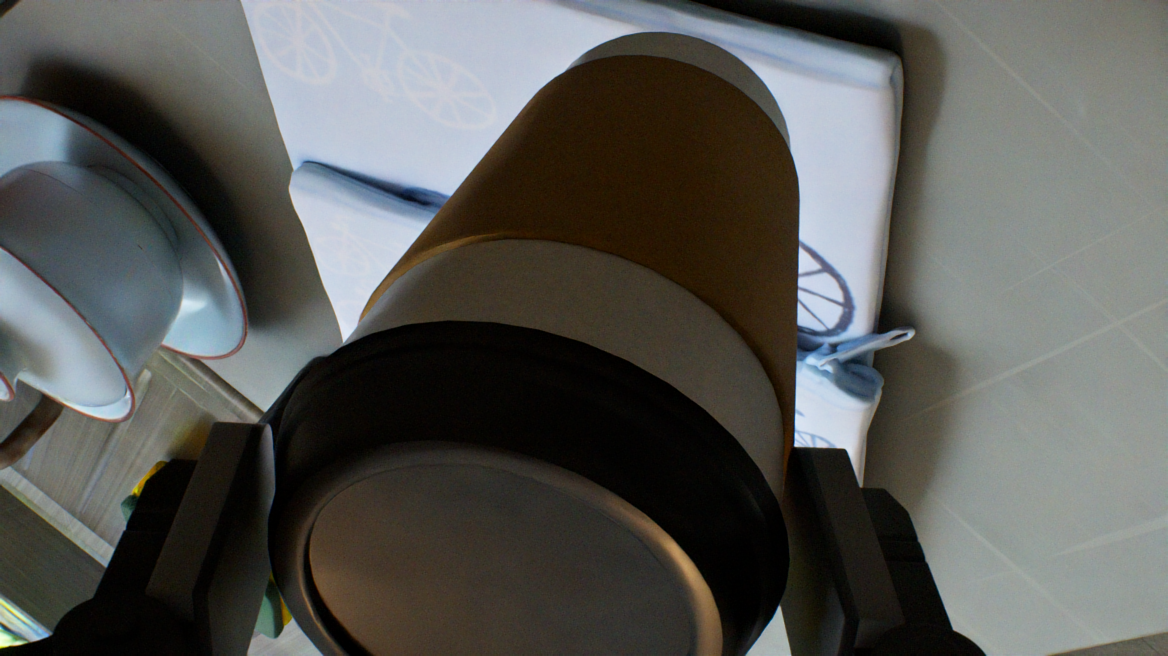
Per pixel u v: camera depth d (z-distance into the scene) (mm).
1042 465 340
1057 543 360
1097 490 336
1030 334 310
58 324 432
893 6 265
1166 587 350
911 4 262
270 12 351
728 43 280
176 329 527
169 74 421
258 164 432
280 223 452
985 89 268
